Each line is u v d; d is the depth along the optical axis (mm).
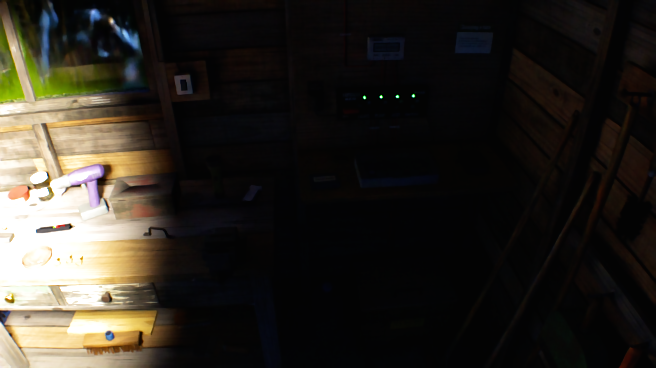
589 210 1284
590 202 1289
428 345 2083
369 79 1711
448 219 2227
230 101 1768
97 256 1484
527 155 1662
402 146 1879
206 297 1539
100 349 1823
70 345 1863
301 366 2083
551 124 1472
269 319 1634
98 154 1824
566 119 1388
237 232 1537
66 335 1908
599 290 1242
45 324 1952
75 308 1518
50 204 1737
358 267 2172
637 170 1067
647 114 934
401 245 2293
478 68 1727
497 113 1862
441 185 1636
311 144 1844
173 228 1619
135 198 1615
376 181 1608
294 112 1770
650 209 1028
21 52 1530
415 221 2211
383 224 2201
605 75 1121
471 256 2288
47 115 1653
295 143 1847
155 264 1459
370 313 1988
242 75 1715
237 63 1683
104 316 1995
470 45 1669
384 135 1855
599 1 1153
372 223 2189
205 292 1525
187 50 1637
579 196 1277
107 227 1618
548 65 1467
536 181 1612
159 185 1674
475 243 2229
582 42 1261
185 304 1550
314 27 1579
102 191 1817
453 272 2447
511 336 1745
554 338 1264
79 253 1494
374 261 2206
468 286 2346
